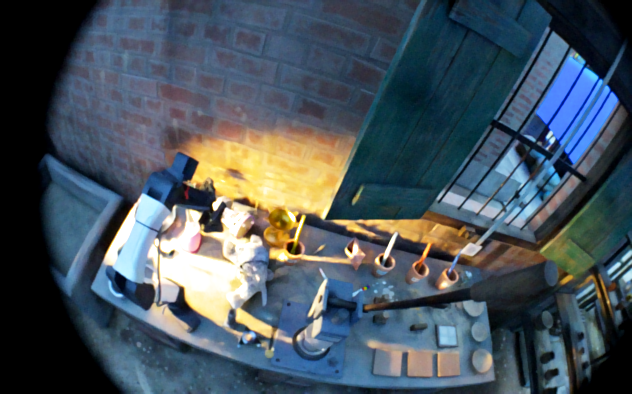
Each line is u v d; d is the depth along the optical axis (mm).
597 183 980
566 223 1171
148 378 983
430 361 922
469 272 1268
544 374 1334
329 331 642
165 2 636
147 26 687
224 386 1185
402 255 1298
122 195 1302
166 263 858
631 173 810
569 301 1519
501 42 578
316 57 785
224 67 810
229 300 816
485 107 758
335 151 1008
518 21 553
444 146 838
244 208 1180
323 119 926
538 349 1506
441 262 1344
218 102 899
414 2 651
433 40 568
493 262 1407
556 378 1739
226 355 724
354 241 1194
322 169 1066
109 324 1077
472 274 1350
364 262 1201
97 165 1162
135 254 432
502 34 560
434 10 511
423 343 989
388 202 942
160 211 486
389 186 893
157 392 947
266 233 1118
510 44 586
